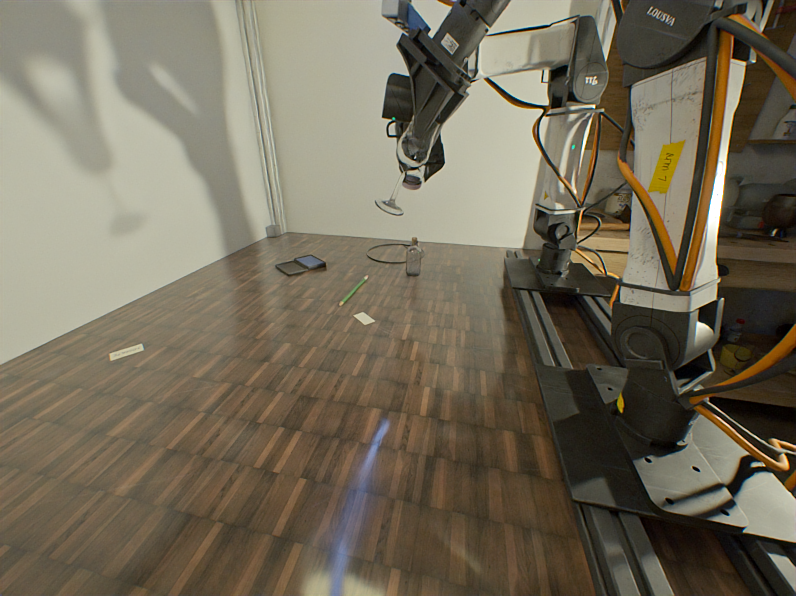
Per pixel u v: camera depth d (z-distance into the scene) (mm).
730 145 1558
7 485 337
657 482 289
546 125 922
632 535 264
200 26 812
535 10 821
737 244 1205
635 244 303
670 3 233
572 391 407
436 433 403
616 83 1550
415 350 559
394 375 500
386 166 1062
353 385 479
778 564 247
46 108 535
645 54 251
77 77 572
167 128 752
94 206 620
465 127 967
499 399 456
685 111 251
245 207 1050
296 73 999
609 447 333
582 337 602
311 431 403
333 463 364
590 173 625
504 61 548
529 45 541
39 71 522
